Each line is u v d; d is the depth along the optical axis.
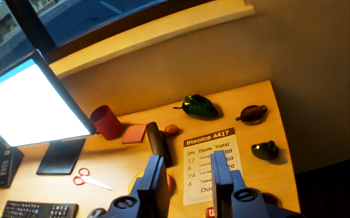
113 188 0.672
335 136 0.903
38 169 0.864
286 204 0.448
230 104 0.747
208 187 0.562
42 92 0.640
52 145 0.878
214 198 0.112
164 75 0.797
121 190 0.656
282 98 0.804
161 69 0.782
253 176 0.536
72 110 0.672
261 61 0.721
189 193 0.570
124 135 0.819
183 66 0.766
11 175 0.895
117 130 0.837
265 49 0.692
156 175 0.110
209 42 0.702
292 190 0.466
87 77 0.834
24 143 0.862
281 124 0.611
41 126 0.754
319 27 0.614
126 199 0.095
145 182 0.101
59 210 0.653
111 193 0.660
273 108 0.663
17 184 0.863
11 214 0.709
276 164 0.532
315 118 0.848
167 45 0.723
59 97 0.642
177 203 0.562
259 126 0.638
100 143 0.854
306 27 0.623
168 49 0.732
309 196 1.069
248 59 0.723
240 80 0.777
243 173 0.554
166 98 0.860
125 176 0.692
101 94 0.880
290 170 0.504
